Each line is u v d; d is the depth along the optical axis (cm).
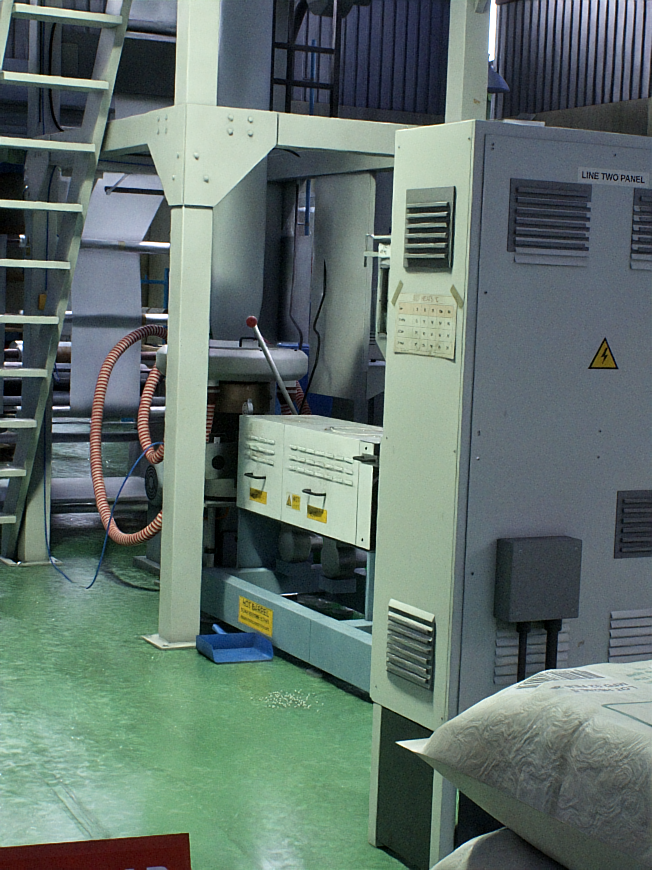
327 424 623.5
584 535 372.7
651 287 374.7
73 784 430.3
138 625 633.8
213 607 636.8
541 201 357.3
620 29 1597.0
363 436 577.6
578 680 166.9
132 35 782.4
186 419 592.1
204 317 591.5
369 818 393.2
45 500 756.9
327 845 390.6
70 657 575.4
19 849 125.4
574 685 164.1
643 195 370.8
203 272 589.6
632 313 372.9
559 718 156.2
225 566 752.2
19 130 1544.0
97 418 737.4
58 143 642.5
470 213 351.0
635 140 369.0
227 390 686.3
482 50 634.7
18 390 889.3
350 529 569.5
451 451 358.5
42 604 667.5
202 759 457.6
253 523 657.7
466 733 167.0
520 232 355.5
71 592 695.7
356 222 714.7
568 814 150.8
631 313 372.8
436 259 362.9
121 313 850.0
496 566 361.7
